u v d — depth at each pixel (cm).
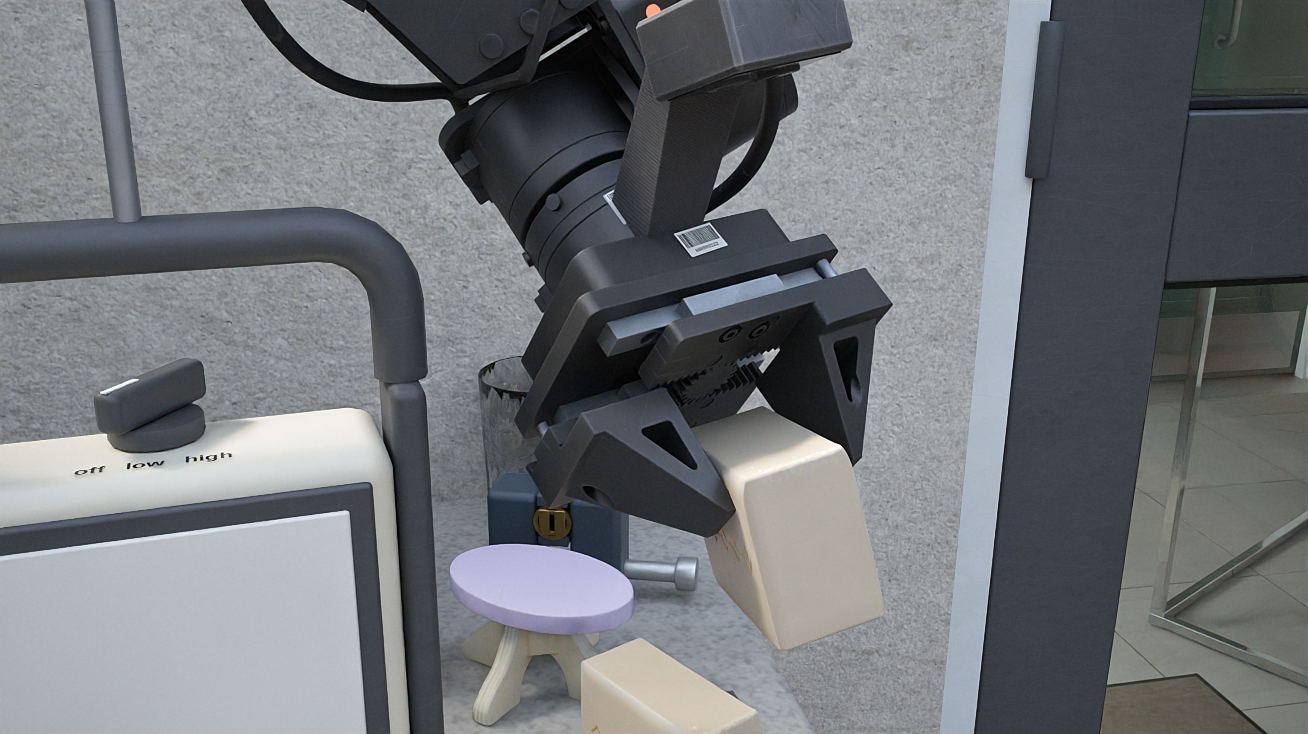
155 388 38.8
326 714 40.6
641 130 37.0
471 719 56.5
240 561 38.0
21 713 37.2
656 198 37.7
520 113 41.6
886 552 88.1
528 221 41.7
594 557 65.6
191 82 69.1
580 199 40.1
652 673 50.2
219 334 73.8
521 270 76.2
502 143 41.8
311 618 39.4
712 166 38.3
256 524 37.9
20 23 66.4
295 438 39.8
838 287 40.1
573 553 60.2
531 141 41.2
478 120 42.5
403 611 42.6
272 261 38.2
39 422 73.3
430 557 41.9
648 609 66.3
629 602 55.6
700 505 36.7
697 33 32.1
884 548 87.9
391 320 39.8
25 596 36.2
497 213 74.8
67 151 68.9
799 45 32.2
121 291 71.9
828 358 39.5
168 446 38.6
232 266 38.0
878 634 90.2
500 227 75.1
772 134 39.1
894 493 86.7
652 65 34.2
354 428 40.7
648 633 63.9
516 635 56.6
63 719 37.7
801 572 36.2
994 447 87.5
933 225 80.8
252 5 38.7
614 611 54.8
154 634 37.8
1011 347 85.2
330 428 40.7
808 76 76.0
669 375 37.8
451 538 74.4
